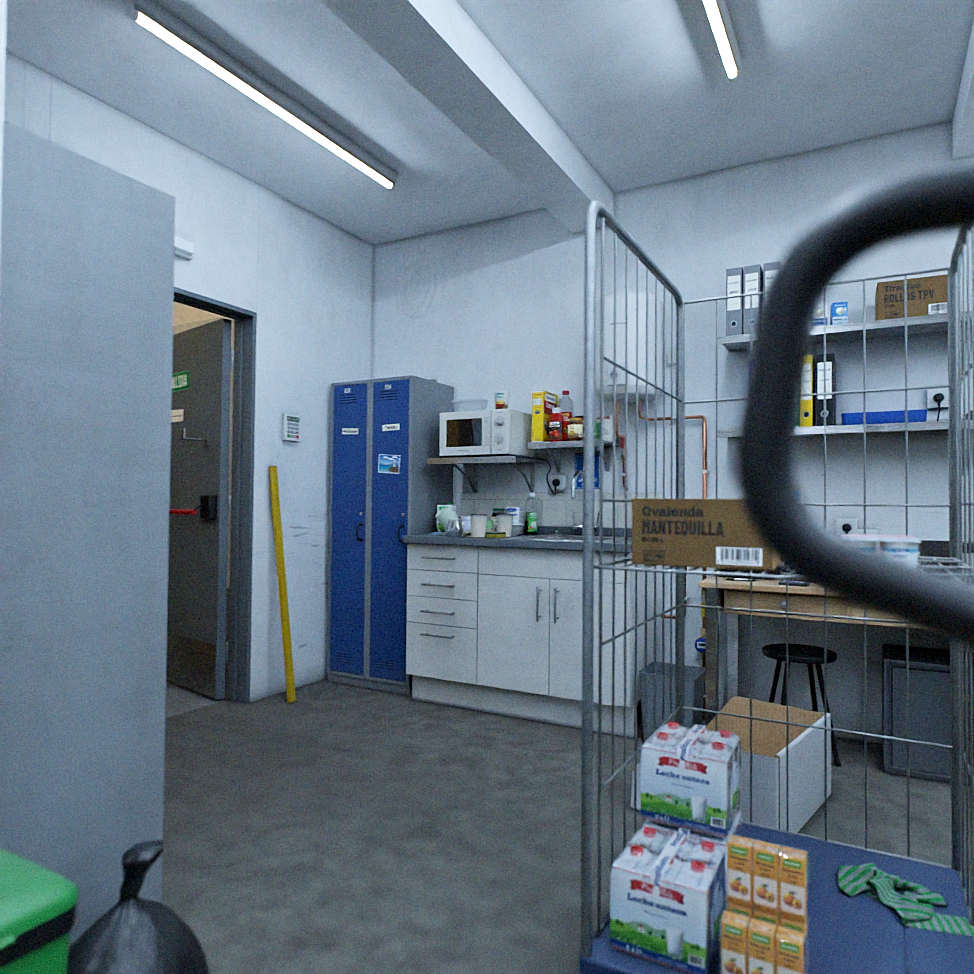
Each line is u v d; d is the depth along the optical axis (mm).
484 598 3544
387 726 3347
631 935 1400
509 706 3532
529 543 3385
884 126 3148
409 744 3099
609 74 2787
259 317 3789
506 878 1997
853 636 3231
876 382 3212
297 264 4042
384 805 2471
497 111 2738
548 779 2719
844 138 3254
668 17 2459
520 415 3848
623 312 3449
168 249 1642
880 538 1330
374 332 4642
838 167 3311
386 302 4600
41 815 1387
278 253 3912
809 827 2333
